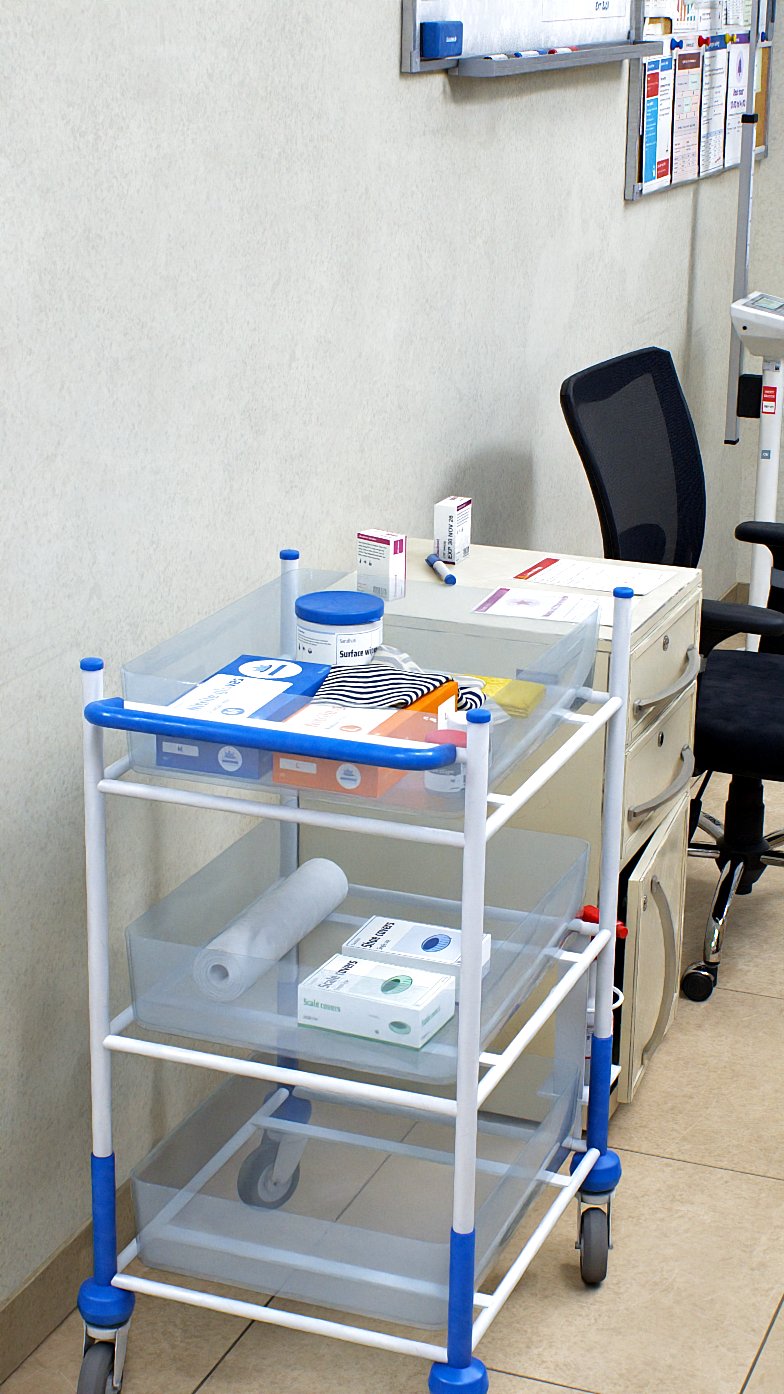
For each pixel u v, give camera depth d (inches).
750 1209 128.73
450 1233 100.84
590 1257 119.42
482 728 93.87
